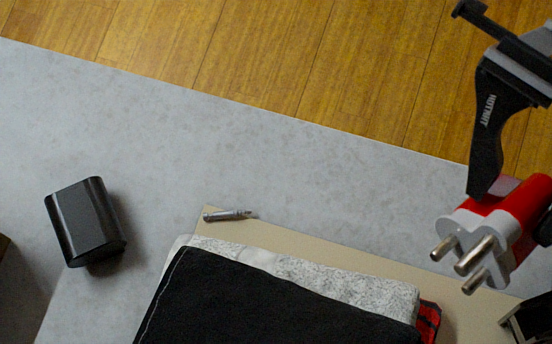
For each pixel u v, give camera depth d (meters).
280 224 0.656
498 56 0.435
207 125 0.686
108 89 0.702
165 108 0.693
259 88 1.543
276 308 0.586
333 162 0.668
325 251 0.644
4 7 1.636
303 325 0.581
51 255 0.663
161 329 0.589
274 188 0.665
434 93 1.513
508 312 0.570
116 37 1.597
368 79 1.531
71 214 0.637
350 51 1.550
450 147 1.480
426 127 1.495
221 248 0.623
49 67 0.713
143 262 0.656
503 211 0.453
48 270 0.660
